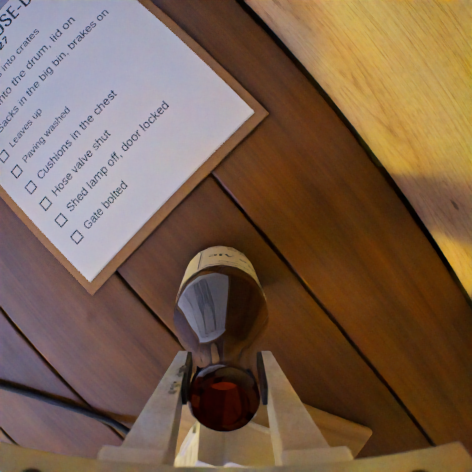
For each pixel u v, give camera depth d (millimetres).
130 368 385
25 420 392
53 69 338
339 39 254
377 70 243
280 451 112
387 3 177
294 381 392
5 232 363
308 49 310
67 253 362
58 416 392
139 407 391
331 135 361
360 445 393
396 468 82
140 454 103
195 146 353
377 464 85
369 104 293
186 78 344
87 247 362
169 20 338
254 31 346
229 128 352
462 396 404
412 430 407
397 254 378
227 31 345
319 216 371
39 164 350
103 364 384
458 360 397
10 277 369
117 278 373
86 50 337
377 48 222
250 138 359
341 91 320
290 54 643
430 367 396
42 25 331
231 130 352
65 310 375
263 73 352
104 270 367
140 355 384
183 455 357
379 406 400
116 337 380
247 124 353
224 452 327
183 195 360
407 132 271
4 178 351
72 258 363
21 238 365
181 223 368
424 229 419
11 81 338
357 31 226
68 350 381
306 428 120
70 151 350
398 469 82
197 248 371
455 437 412
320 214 370
